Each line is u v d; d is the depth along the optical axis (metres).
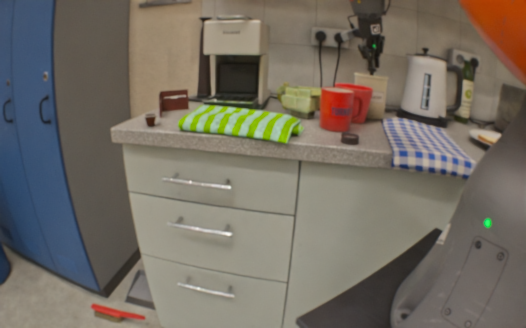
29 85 0.863
